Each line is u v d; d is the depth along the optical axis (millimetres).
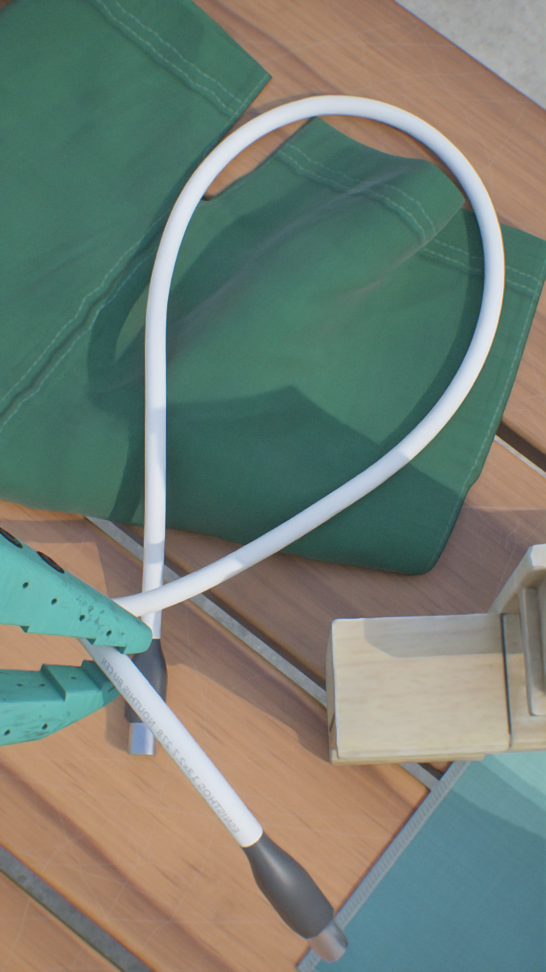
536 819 687
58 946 678
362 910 680
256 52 752
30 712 495
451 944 677
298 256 700
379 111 739
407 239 703
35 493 699
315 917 508
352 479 695
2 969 676
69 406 705
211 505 690
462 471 711
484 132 745
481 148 743
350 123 745
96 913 681
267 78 747
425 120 746
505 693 623
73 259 723
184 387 690
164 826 687
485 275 724
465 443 714
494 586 706
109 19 742
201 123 741
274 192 734
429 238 710
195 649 701
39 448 699
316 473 699
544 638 571
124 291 719
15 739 496
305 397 706
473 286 728
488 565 708
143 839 686
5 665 700
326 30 754
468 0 1585
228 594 705
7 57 736
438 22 1581
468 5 1584
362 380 716
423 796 690
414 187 702
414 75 750
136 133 739
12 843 686
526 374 724
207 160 732
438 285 729
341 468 703
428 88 749
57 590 481
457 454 713
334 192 723
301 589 706
